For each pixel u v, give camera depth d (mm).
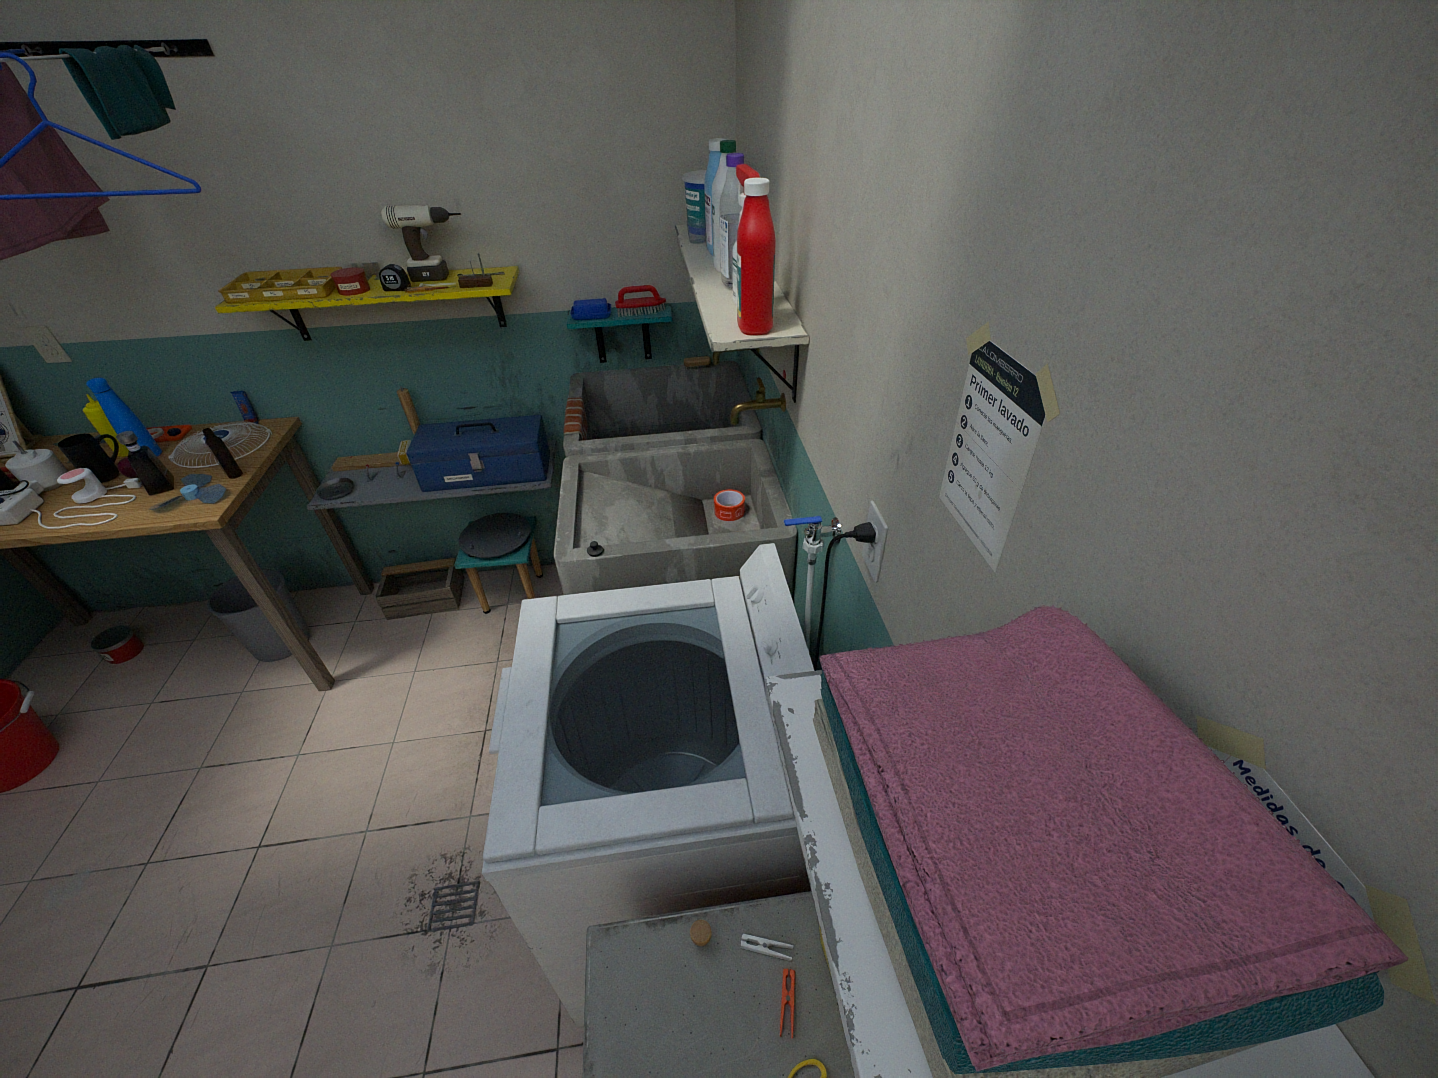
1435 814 289
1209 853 316
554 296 2070
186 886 1783
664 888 1052
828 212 1065
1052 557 547
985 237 600
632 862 977
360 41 1618
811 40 1063
